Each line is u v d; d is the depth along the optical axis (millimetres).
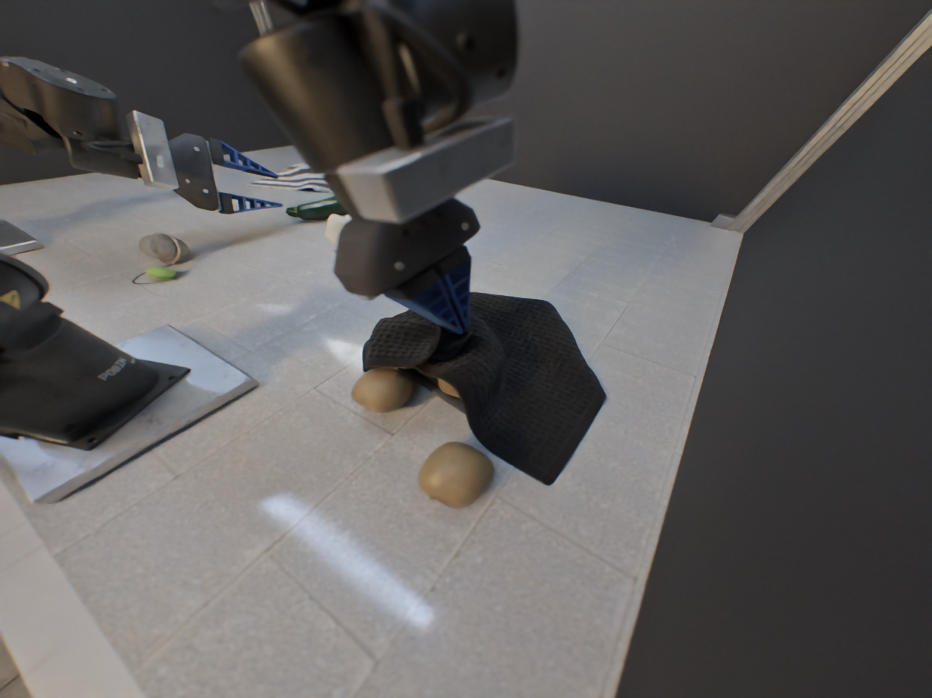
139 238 488
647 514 211
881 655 83
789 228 380
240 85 837
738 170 553
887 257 187
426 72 125
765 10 421
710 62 478
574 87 584
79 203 586
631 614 172
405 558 188
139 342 299
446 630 165
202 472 221
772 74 457
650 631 156
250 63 116
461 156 130
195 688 147
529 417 263
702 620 135
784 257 332
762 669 104
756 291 337
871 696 80
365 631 163
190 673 150
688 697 119
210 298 377
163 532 193
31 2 557
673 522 198
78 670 151
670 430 262
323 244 496
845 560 104
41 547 187
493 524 203
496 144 143
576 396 280
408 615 169
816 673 92
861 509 110
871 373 144
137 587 173
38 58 593
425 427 255
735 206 593
